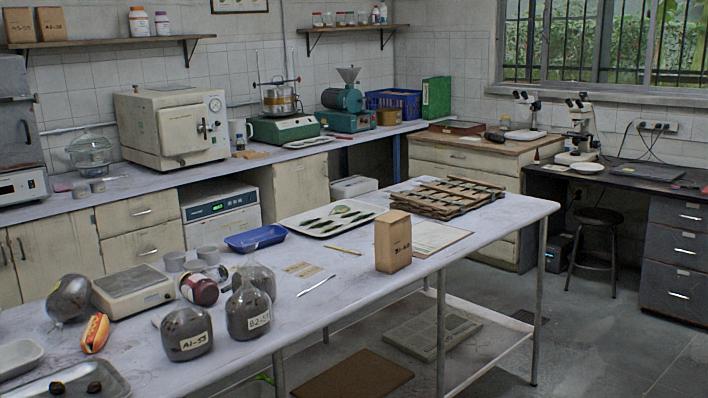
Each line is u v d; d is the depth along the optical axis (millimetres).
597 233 4060
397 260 1840
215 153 3348
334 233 2159
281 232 2186
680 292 3128
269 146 3798
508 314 3381
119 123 3403
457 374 2363
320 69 4478
